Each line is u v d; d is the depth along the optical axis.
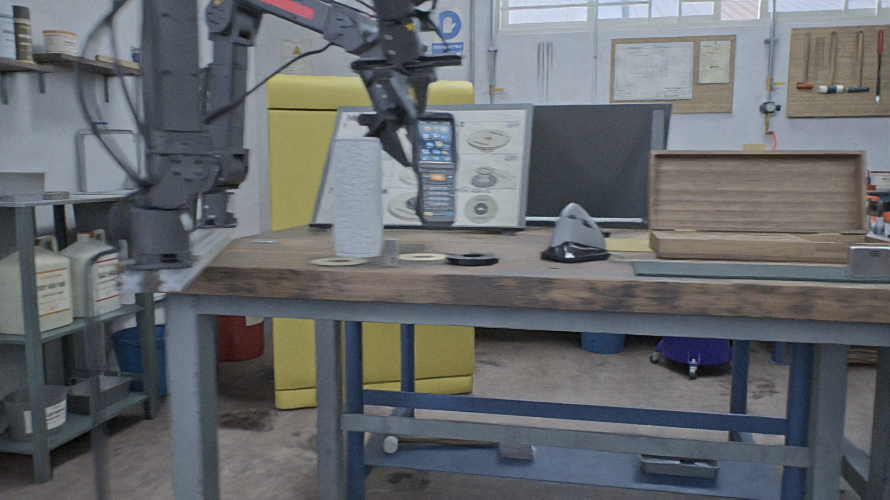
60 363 2.729
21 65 2.312
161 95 0.716
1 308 2.038
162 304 3.390
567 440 1.456
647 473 1.723
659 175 1.133
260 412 2.596
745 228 1.074
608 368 3.179
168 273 0.696
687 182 1.123
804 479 1.523
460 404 1.672
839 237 1.038
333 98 2.537
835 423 1.327
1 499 1.913
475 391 2.846
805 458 1.364
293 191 2.533
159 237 0.724
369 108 1.521
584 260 0.948
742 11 7.829
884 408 1.504
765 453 1.379
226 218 1.226
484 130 1.438
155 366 2.582
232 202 1.236
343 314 0.917
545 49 3.930
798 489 1.521
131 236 2.578
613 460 1.800
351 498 1.740
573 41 3.894
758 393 2.829
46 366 2.657
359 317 0.913
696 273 0.806
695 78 3.773
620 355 3.401
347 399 1.712
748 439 1.952
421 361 2.735
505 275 0.814
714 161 1.119
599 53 3.874
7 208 2.458
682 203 1.120
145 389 2.503
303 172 2.535
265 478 2.044
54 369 2.698
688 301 0.775
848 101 3.616
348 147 0.946
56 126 2.678
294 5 1.112
